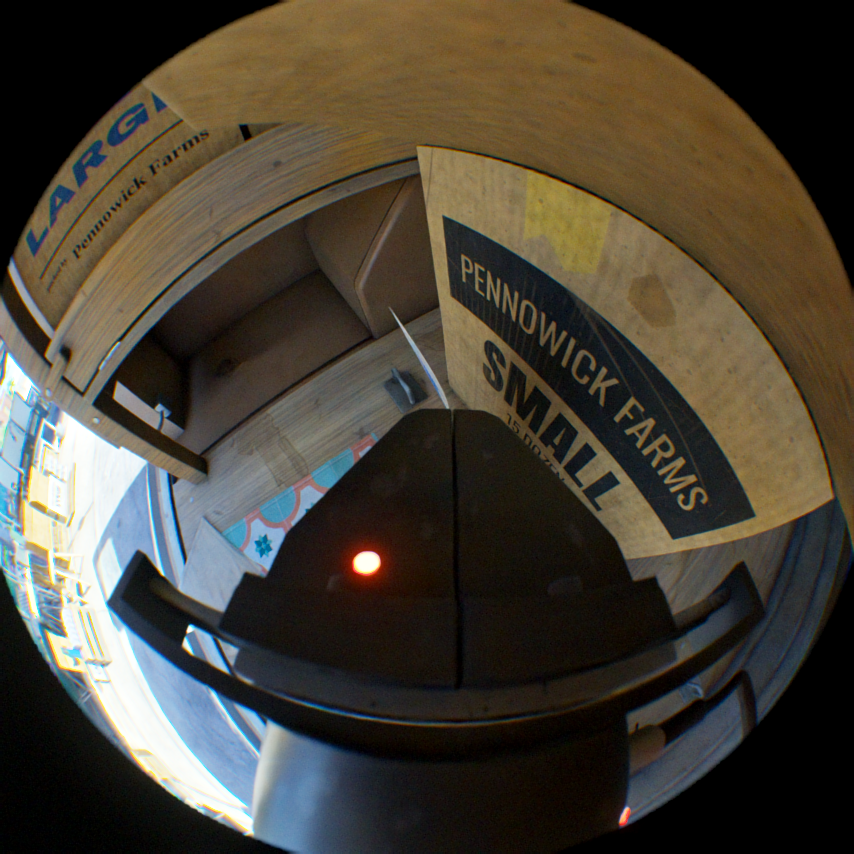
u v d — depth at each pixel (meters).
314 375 0.500
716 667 0.153
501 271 0.178
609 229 0.089
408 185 0.307
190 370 0.578
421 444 0.083
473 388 0.358
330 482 0.396
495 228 0.152
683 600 0.248
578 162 0.054
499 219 0.144
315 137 0.162
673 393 0.108
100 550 0.901
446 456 0.078
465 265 0.210
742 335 0.056
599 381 0.157
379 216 0.355
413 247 0.394
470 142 0.090
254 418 0.479
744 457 0.074
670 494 0.138
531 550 0.051
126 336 0.183
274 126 0.143
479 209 0.151
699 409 0.095
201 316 0.544
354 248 0.405
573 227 0.105
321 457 0.417
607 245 0.096
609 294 0.114
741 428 0.072
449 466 0.074
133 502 1.026
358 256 0.399
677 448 0.120
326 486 0.395
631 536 0.200
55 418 2.163
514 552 0.051
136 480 1.085
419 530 0.056
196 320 0.541
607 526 0.232
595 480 0.218
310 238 0.533
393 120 0.077
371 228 0.371
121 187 0.072
